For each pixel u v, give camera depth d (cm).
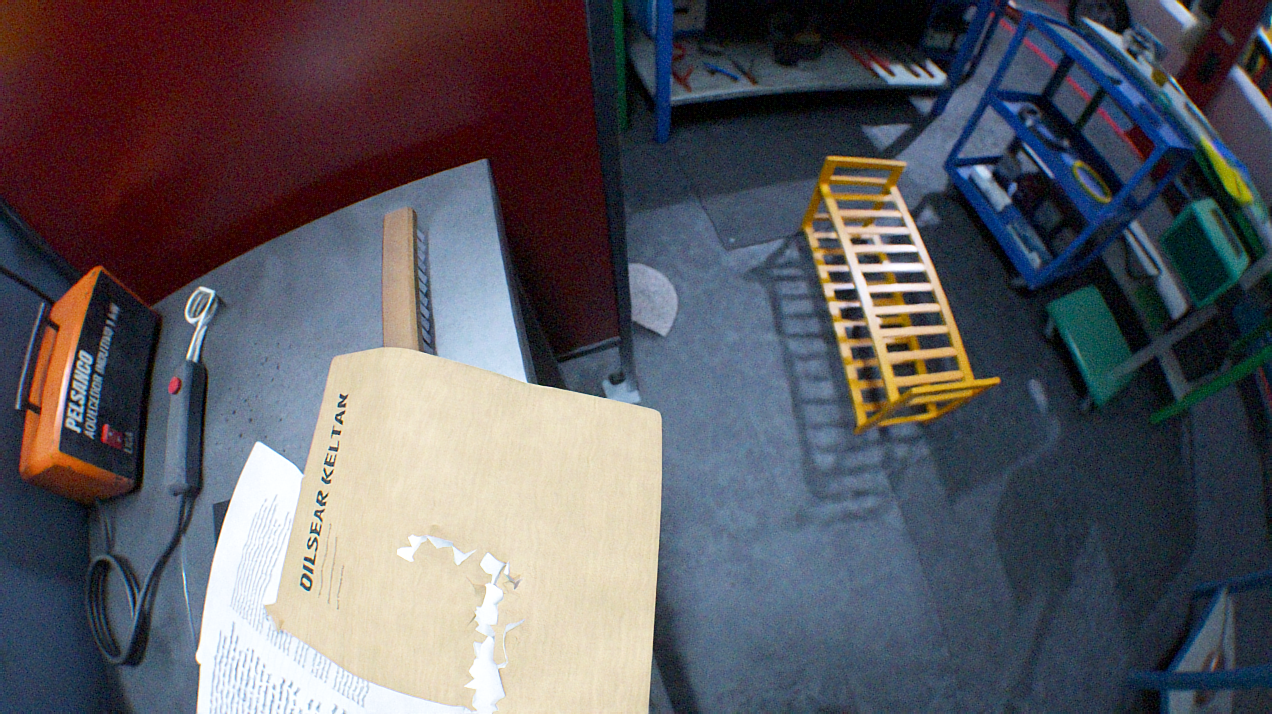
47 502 18.8
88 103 15.9
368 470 25.1
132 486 25.6
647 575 26.9
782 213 147.1
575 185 54.3
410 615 21.7
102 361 24.3
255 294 35.7
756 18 177.0
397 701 21.8
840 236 115.2
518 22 33.2
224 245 39.7
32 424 16.7
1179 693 48.9
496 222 38.0
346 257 36.9
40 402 17.8
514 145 45.9
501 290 34.9
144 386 30.7
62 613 15.2
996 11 156.9
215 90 24.9
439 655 21.2
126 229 29.3
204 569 24.6
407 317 29.7
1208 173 63.5
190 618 22.2
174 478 24.8
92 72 14.1
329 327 33.8
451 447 26.1
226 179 33.2
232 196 35.2
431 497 24.3
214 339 33.7
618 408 32.3
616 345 94.3
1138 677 67.8
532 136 45.6
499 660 21.8
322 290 35.5
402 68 33.0
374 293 35.1
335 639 21.4
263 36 23.6
